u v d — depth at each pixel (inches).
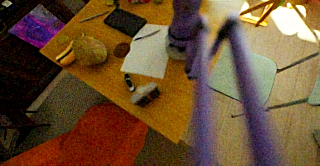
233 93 25.61
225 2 21.10
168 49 16.84
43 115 50.10
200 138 3.12
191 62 10.28
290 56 45.08
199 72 4.28
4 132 38.04
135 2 24.01
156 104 15.86
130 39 20.94
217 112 41.22
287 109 38.61
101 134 25.85
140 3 24.30
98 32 22.78
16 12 40.46
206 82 3.98
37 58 48.36
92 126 26.81
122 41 21.02
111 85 17.94
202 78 4.08
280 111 38.67
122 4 25.01
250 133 3.18
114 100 16.94
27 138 47.19
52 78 56.44
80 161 22.93
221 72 27.94
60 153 23.08
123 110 31.23
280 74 43.09
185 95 15.77
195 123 3.44
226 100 42.30
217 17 20.06
